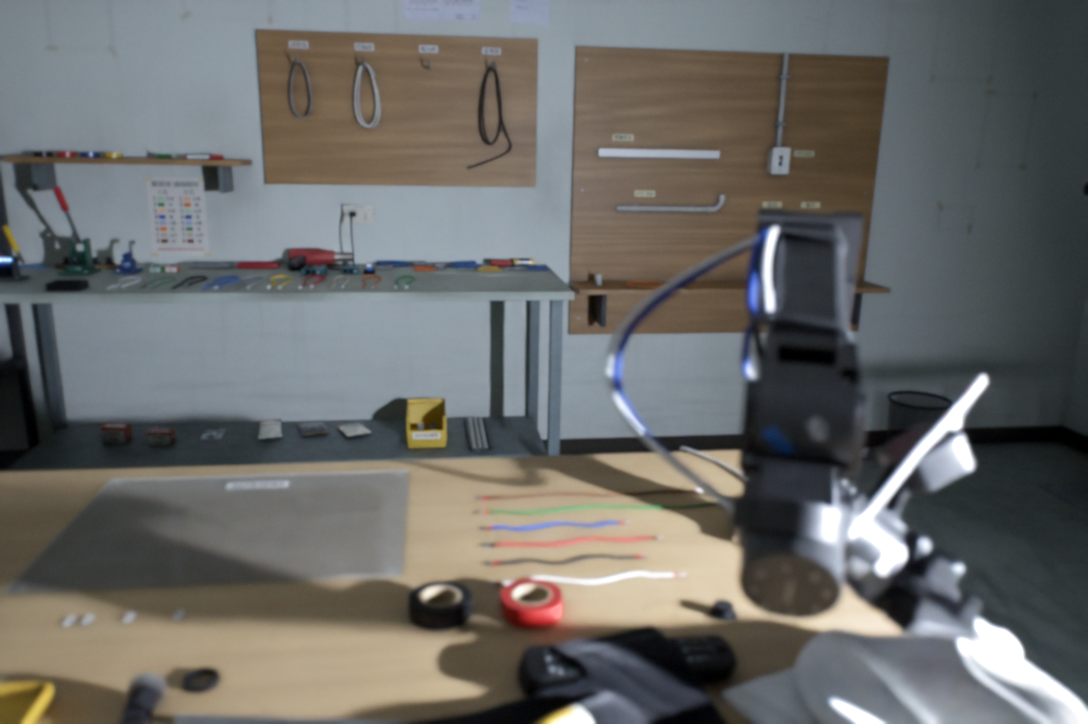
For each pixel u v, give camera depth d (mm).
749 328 588
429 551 957
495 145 3299
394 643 779
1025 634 2370
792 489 524
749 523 524
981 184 3625
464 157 3296
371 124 3196
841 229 693
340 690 710
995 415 3921
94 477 1151
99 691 703
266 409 3467
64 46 3038
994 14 3447
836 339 555
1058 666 2224
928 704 634
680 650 738
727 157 3433
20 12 2993
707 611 843
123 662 743
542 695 687
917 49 3442
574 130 3326
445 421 3167
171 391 3398
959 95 3514
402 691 710
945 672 662
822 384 510
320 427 3338
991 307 3779
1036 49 3507
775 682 717
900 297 3709
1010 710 636
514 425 3458
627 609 844
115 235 3222
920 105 3503
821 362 549
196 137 3171
